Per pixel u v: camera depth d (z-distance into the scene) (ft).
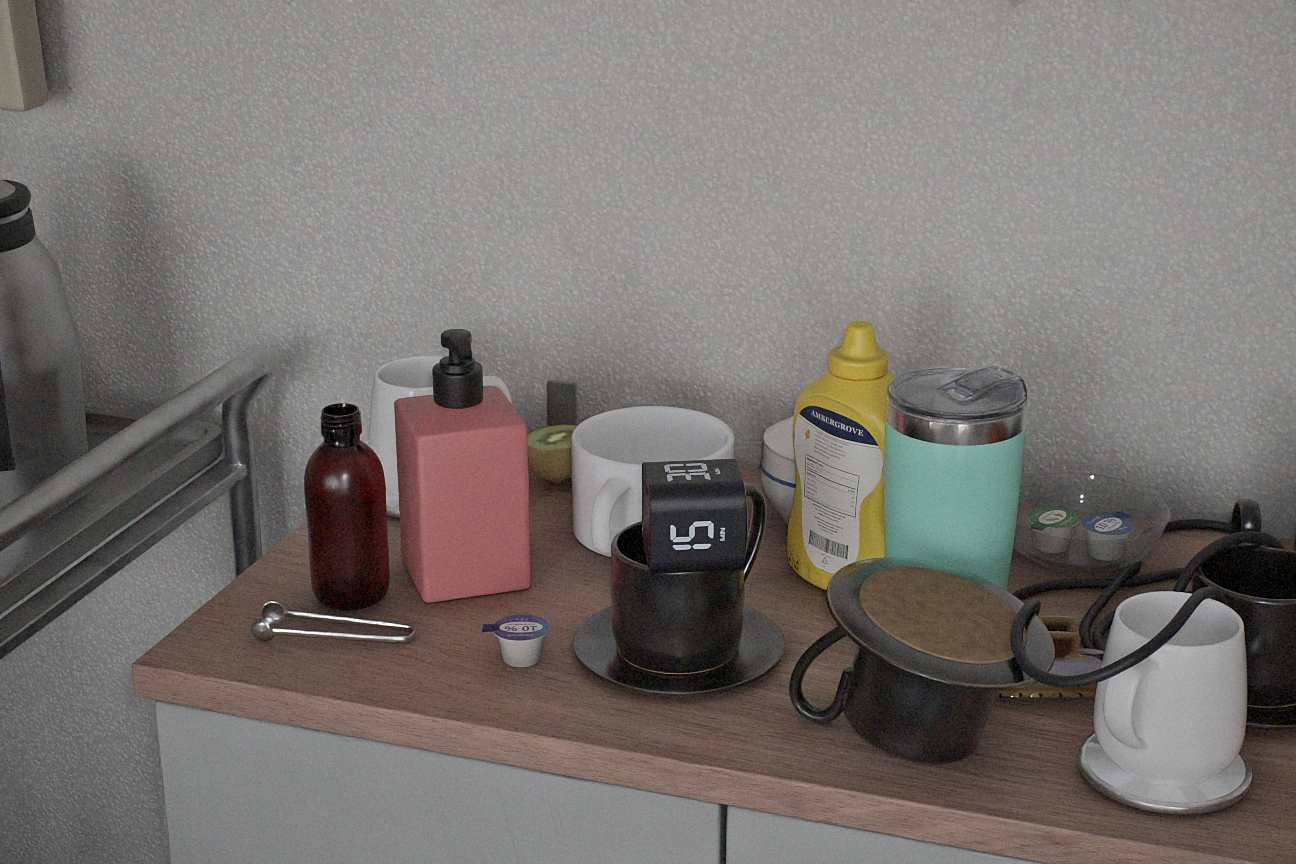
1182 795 4.008
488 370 5.804
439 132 5.596
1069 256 5.147
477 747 4.338
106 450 5.036
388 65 5.577
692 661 4.466
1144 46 4.911
